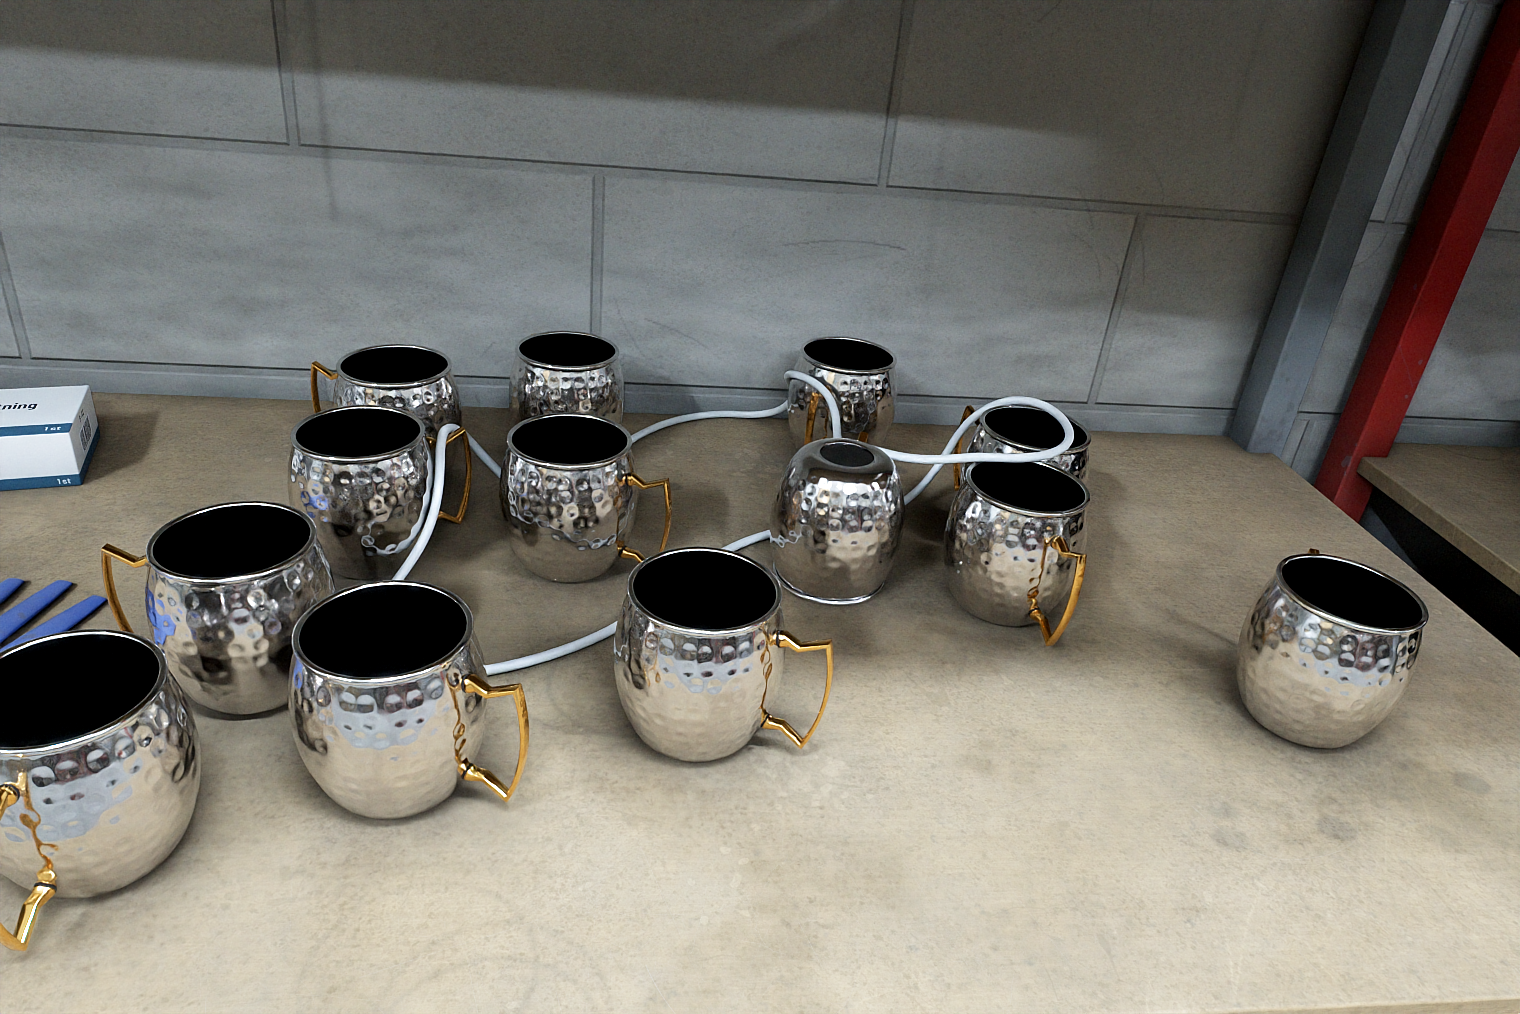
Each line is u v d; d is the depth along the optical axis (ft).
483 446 2.979
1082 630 2.435
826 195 3.051
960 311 3.273
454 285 3.063
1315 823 1.942
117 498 2.557
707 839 1.776
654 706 1.817
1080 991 1.579
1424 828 1.957
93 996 1.428
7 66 2.664
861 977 1.566
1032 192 3.112
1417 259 3.238
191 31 2.670
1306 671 2.010
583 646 2.194
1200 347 3.425
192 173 2.837
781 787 1.900
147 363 3.079
